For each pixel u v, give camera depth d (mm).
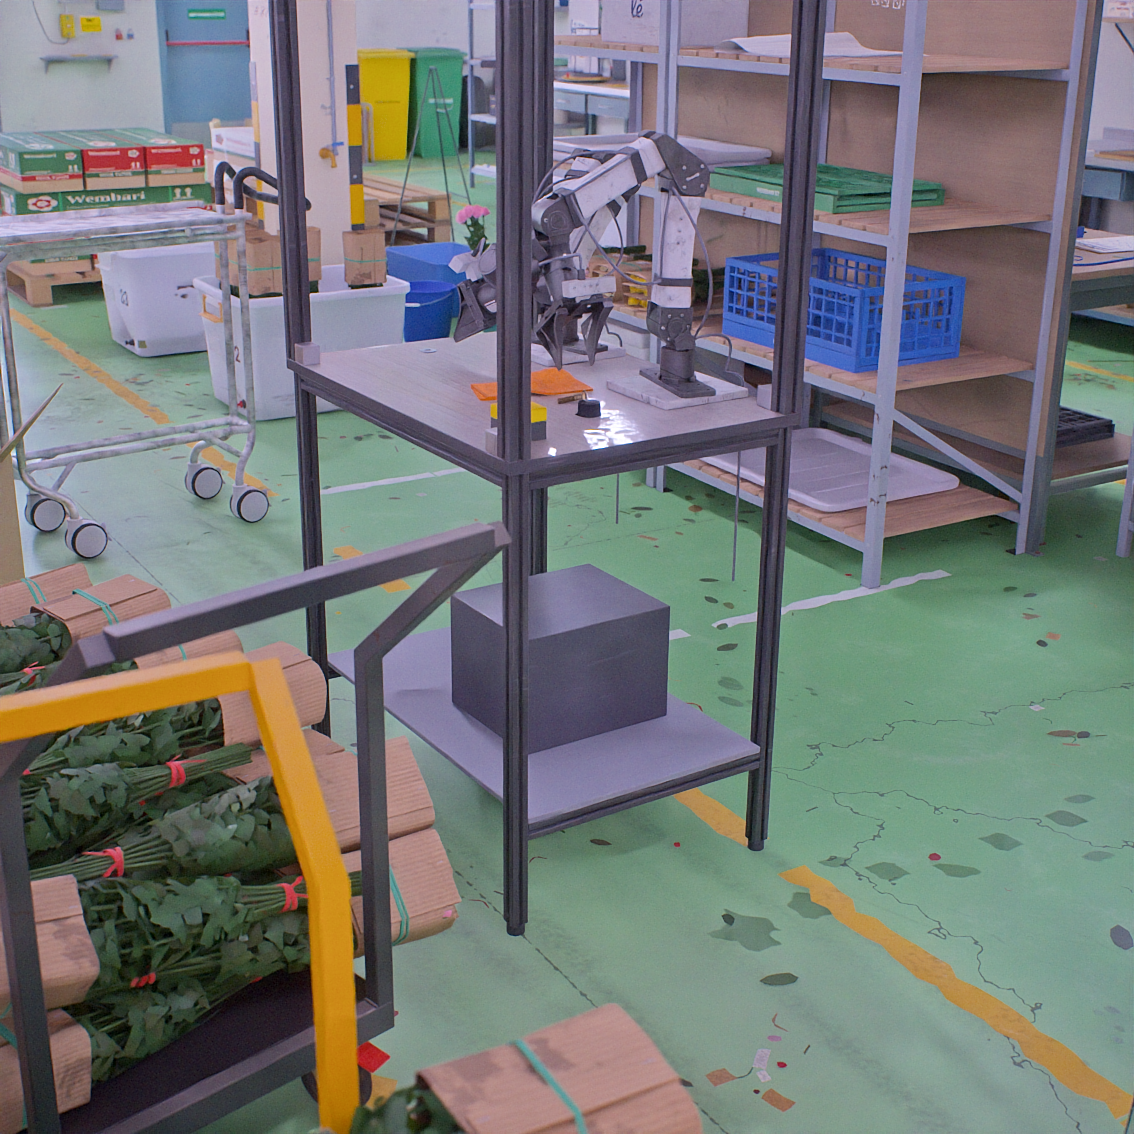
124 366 6848
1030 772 3456
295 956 2250
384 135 14181
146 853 2212
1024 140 4504
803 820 3249
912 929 2883
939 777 3430
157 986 2186
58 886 2006
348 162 8015
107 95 13593
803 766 3470
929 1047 2567
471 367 3131
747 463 5099
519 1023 2613
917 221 4305
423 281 7397
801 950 2817
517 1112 1304
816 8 2606
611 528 4934
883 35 4903
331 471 5458
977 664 3994
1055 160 4423
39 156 7888
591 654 3016
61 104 13422
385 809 2213
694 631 4172
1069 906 2960
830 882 3027
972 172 4690
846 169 4899
